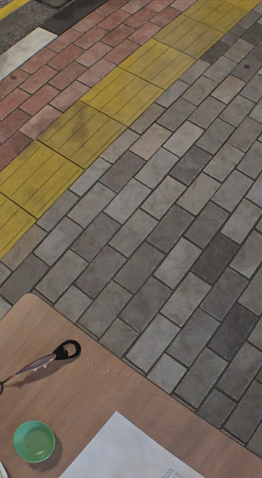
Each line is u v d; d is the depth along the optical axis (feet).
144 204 5.977
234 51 7.347
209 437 2.432
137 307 5.352
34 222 5.882
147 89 6.918
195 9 7.900
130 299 5.407
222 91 6.899
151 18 7.776
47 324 2.743
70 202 5.999
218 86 6.957
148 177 6.162
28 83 7.022
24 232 5.816
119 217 5.889
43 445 2.408
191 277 5.509
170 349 5.124
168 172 6.206
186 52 7.327
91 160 6.306
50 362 2.639
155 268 5.580
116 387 2.571
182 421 2.477
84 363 2.636
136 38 7.494
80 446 2.419
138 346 5.146
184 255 5.645
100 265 5.594
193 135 6.488
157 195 6.036
